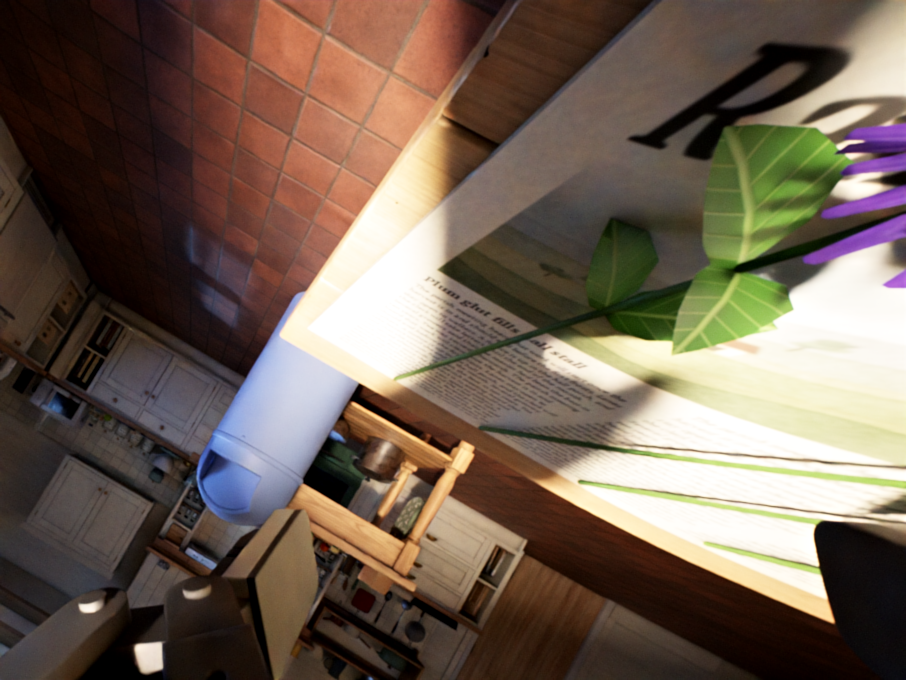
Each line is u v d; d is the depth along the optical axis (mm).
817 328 231
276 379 2158
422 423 3077
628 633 4989
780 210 176
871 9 156
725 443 320
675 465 366
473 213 238
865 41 160
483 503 4101
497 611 4989
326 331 463
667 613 4356
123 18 1402
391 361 445
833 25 158
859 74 165
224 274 2598
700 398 290
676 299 214
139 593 4968
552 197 212
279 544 104
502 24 178
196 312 3497
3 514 4996
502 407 412
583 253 230
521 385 364
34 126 2275
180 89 1512
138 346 4511
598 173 196
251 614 93
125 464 5020
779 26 158
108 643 85
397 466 2964
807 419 281
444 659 4961
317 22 1104
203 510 4732
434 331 358
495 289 281
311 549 124
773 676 4687
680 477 379
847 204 148
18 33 1741
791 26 158
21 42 1773
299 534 117
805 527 380
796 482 334
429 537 4423
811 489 336
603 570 4070
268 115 1408
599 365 298
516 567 5012
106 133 1977
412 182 249
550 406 370
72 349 4380
